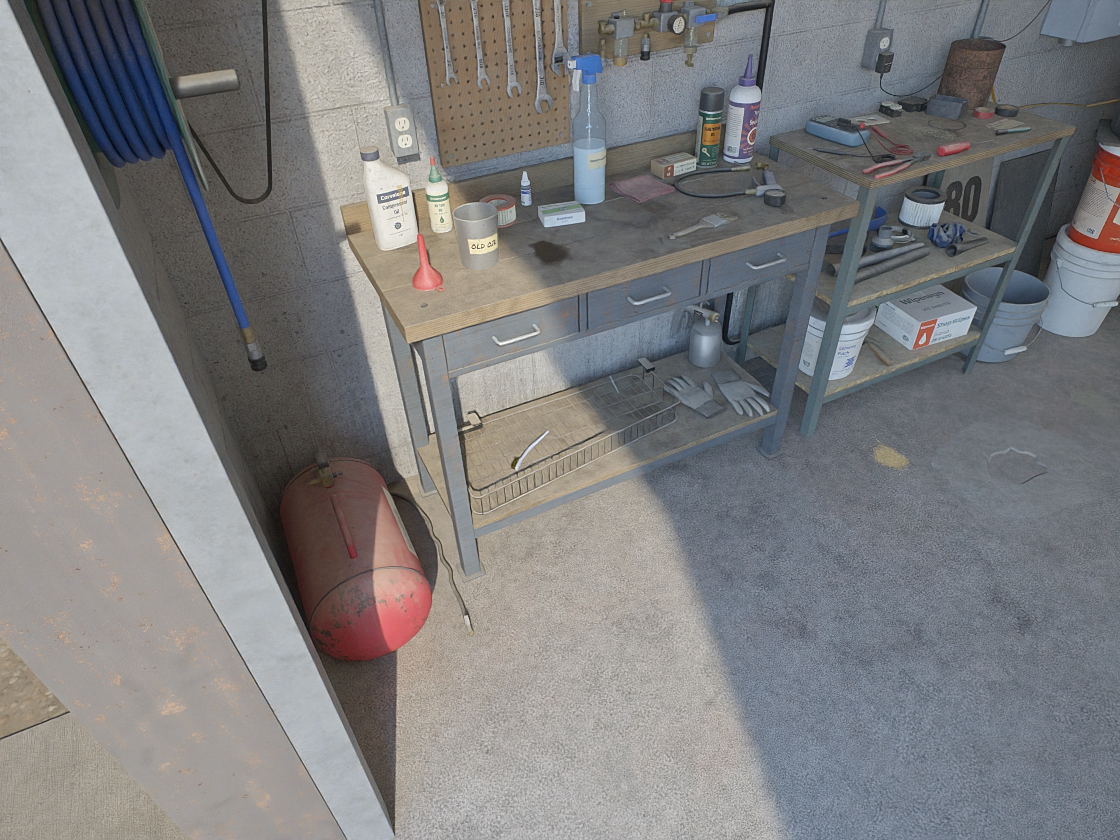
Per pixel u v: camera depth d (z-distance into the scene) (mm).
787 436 2447
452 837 1515
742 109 1934
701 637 1862
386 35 1570
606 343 2413
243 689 1043
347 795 1339
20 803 1602
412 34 1608
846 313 2138
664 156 2042
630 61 1875
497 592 1994
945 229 2376
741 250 1780
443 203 1713
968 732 1646
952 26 2290
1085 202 2603
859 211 1926
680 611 1925
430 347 1532
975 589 1944
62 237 617
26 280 623
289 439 2075
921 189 2482
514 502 1982
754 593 1960
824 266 2282
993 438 2394
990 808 1520
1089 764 1582
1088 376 2639
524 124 1819
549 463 1991
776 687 1748
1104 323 2900
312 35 1524
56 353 666
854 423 2486
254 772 1169
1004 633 1838
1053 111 2757
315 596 1673
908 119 2205
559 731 1683
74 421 710
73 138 587
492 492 1915
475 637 1887
